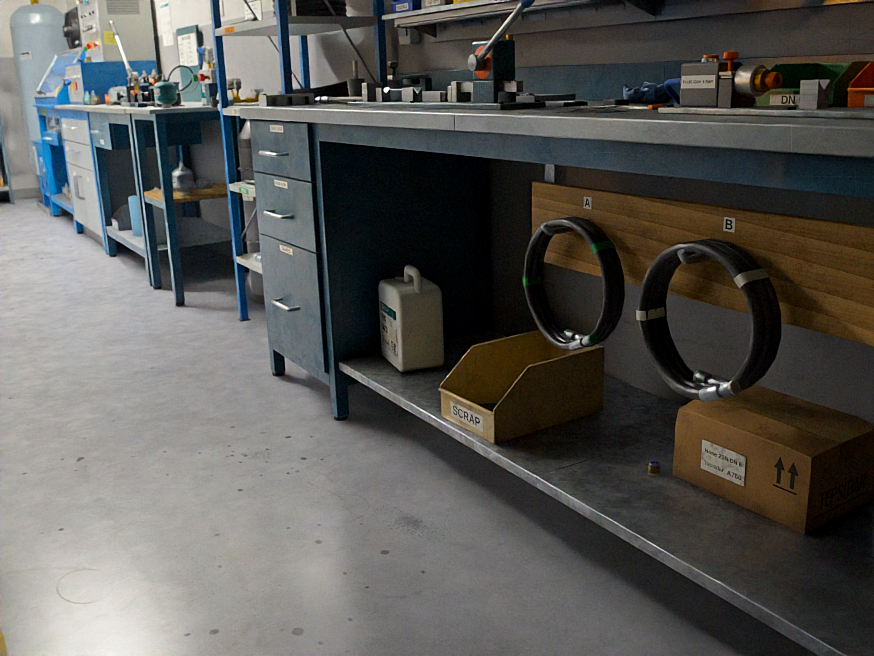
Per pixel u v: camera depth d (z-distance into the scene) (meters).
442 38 2.743
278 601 1.681
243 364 3.111
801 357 1.825
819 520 1.518
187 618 1.635
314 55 3.602
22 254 5.362
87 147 5.178
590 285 2.365
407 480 2.172
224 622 1.619
